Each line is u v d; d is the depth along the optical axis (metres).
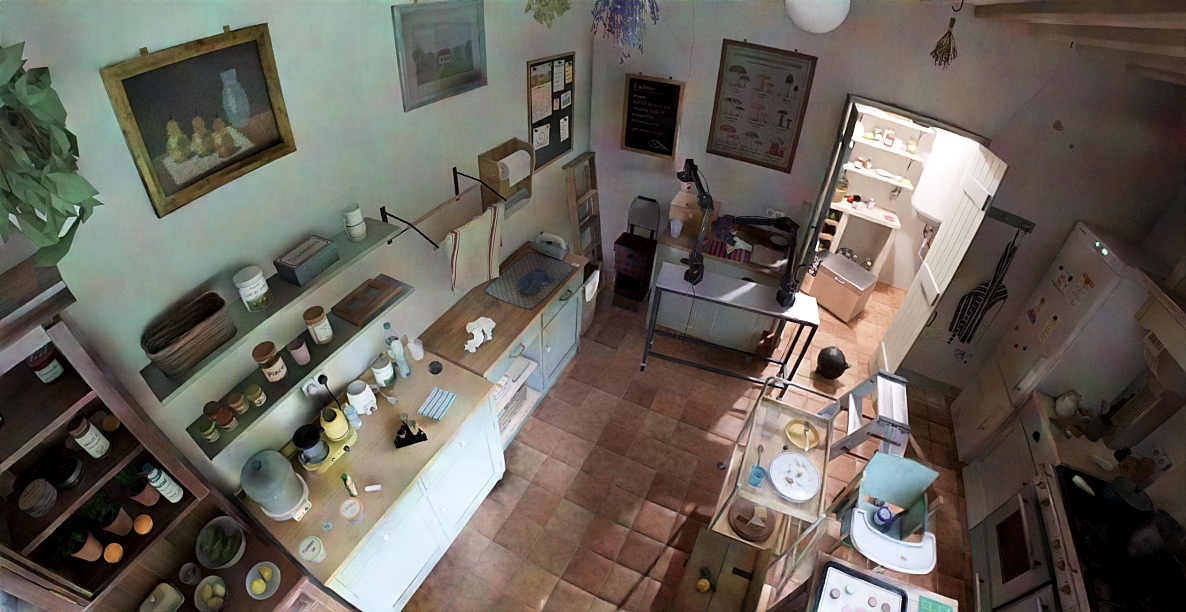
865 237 4.232
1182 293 1.033
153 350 1.044
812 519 1.647
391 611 1.817
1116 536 1.193
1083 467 1.476
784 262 2.976
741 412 3.037
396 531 1.683
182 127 0.974
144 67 0.804
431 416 1.908
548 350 2.808
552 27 2.503
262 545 1.374
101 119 0.766
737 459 2.403
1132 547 1.065
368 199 1.763
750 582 1.707
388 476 1.667
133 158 0.868
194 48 0.900
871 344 3.580
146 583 1.107
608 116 3.339
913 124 3.189
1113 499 1.256
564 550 2.288
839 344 3.583
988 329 2.604
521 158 2.471
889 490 1.782
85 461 0.806
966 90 1.945
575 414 3.048
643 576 2.163
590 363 3.423
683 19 2.629
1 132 0.234
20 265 0.652
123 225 0.911
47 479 0.741
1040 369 1.890
